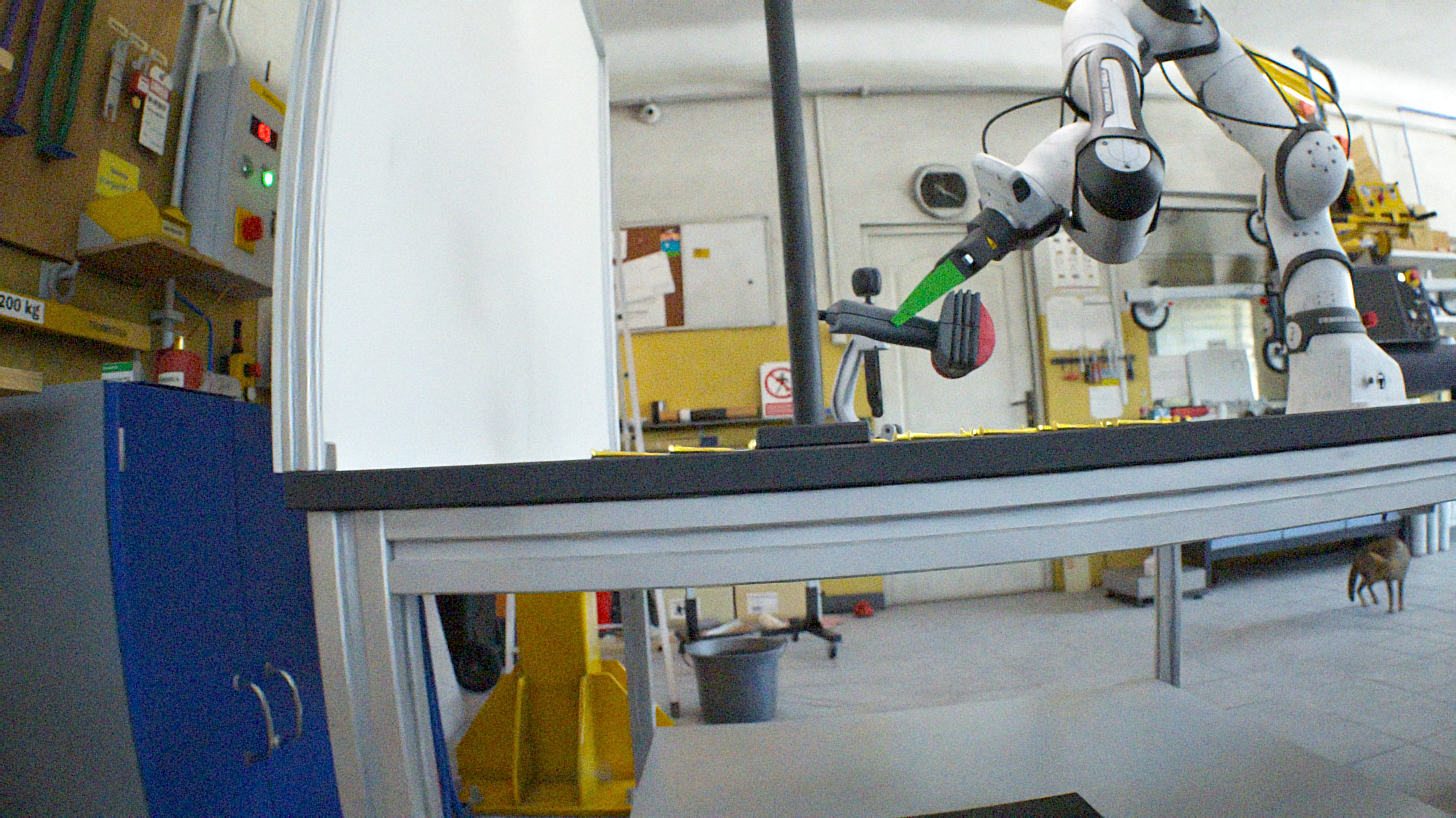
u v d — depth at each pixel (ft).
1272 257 13.627
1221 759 4.127
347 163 1.865
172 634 2.687
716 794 4.636
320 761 3.722
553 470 1.527
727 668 8.612
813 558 1.552
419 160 2.380
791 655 11.933
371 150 2.011
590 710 6.898
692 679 10.805
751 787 4.723
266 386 5.594
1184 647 9.779
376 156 2.046
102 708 2.412
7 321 2.919
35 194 3.139
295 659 3.644
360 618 1.578
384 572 1.549
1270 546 13.031
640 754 5.897
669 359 15.470
